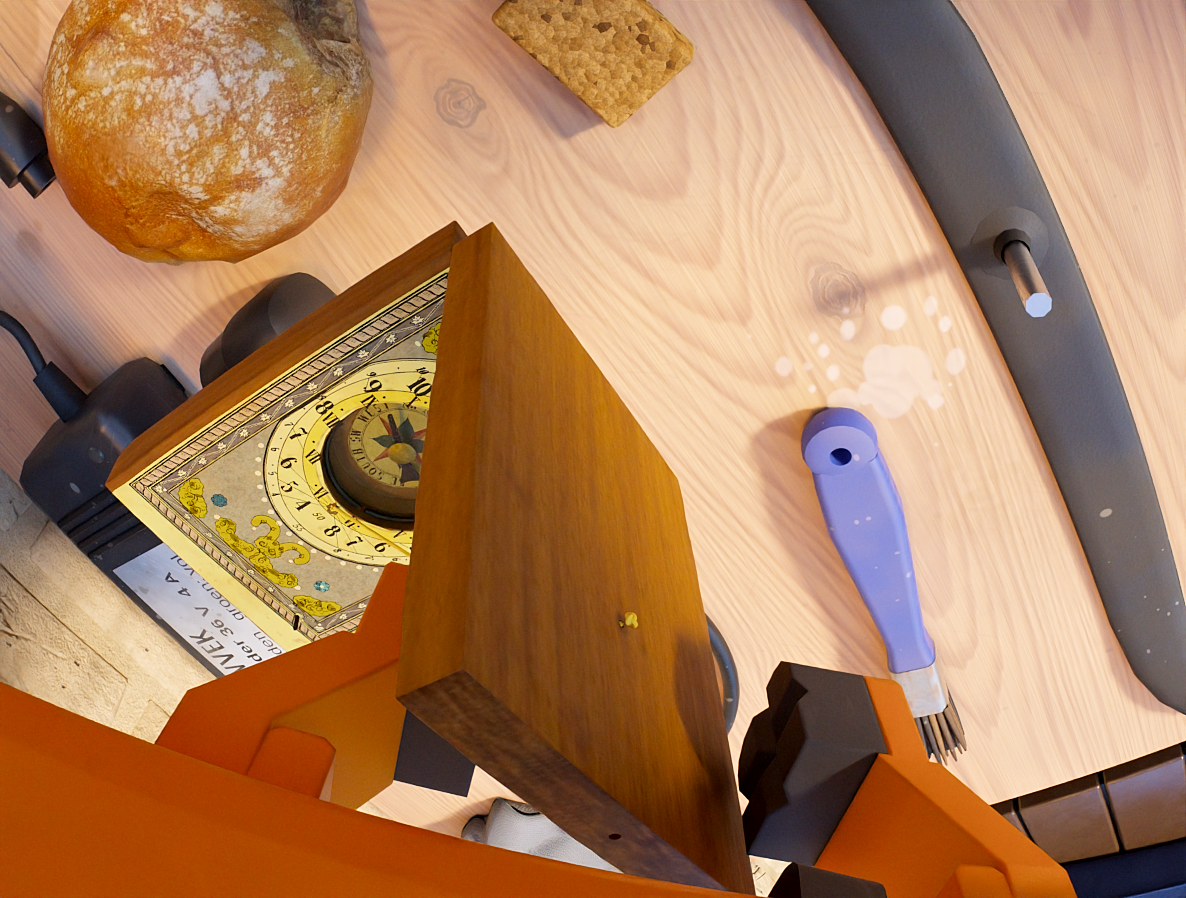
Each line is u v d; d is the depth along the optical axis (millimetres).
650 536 128
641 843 85
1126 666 366
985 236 253
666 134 255
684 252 277
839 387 299
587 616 95
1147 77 219
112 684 426
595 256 282
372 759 90
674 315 291
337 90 227
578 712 82
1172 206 241
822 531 338
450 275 124
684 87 245
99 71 196
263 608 169
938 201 251
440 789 97
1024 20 217
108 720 416
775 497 331
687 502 338
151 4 193
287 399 143
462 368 102
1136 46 214
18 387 349
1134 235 249
